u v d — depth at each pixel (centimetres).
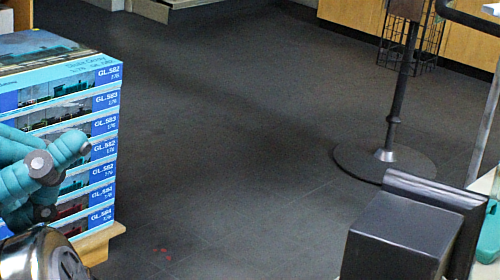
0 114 186.7
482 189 131.8
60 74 200.0
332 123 359.3
